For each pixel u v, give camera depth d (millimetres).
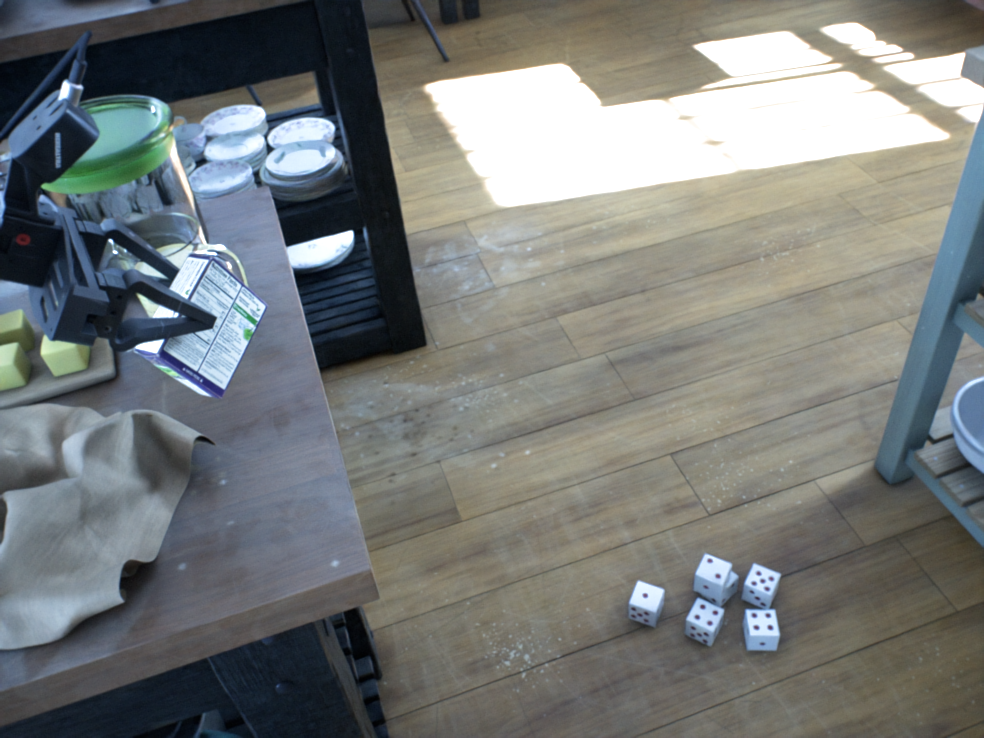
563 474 1914
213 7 1568
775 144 2853
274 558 653
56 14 1554
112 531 661
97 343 839
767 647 1569
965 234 1416
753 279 2353
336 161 1956
